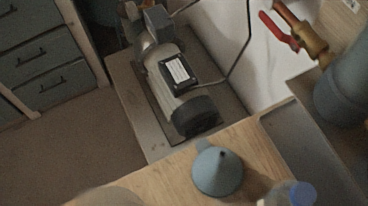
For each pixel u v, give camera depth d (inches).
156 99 42.85
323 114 16.28
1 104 49.51
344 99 14.15
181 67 35.33
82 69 53.46
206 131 40.78
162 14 32.18
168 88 36.68
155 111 42.25
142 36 39.54
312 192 13.39
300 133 22.65
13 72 44.98
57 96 56.25
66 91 56.41
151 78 38.96
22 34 39.92
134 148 56.24
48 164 54.90
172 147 39.79
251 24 30.44
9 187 52.47
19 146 56.92
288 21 18.27
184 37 49.34
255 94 37.38
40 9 38.13
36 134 58.23
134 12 33.45
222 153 17.79
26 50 42.79
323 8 18.45
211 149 21.53
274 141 22.43
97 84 61.01
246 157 22.02
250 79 36.89
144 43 38.91
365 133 16.05
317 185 20.49
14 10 34.24
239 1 30.59
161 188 21.08
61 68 50.48
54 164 54.89
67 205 20.51
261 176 21.22
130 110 42.81
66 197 51.58
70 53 48.47
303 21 17.49
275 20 25.83
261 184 20.91
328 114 15.83
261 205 17.53
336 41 18.66
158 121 41.67
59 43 45.32
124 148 56.29
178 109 34.76
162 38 32.77
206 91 37.68
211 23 41.10
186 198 20.65
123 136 57.55
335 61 15.25
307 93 17.58
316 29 20.16
